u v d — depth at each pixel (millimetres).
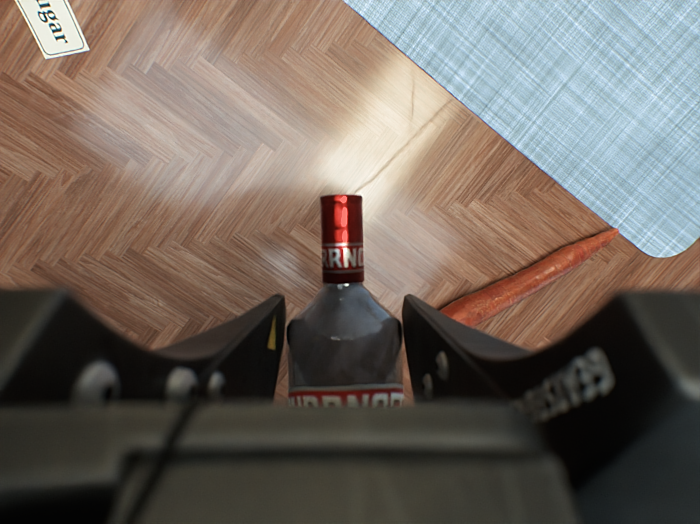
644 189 388
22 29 334
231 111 353
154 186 359
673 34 367
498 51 358
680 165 386
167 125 351
